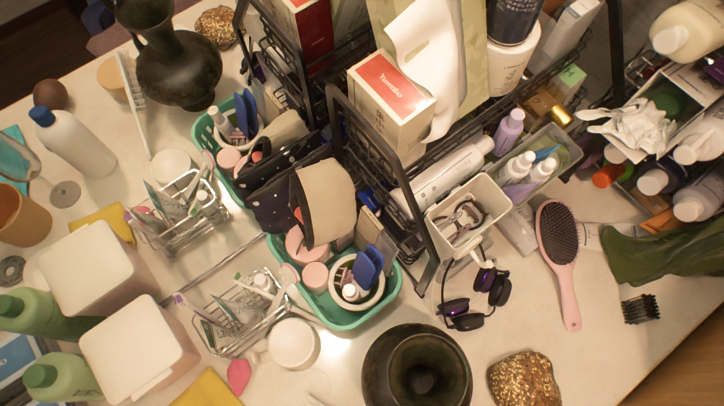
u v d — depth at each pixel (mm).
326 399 764
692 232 748
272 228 754
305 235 743
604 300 815
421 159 569
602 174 809
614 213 874
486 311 811
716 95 585
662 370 814
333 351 791
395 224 758
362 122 525
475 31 543
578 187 895
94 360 649
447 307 776
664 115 630
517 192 578
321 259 774
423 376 739
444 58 517
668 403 702
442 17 495
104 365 645
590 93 951
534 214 838
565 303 796
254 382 775
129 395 637
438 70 512
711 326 827
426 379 737
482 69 588
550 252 804
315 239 739
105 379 639
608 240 838
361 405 759
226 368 785
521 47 569
